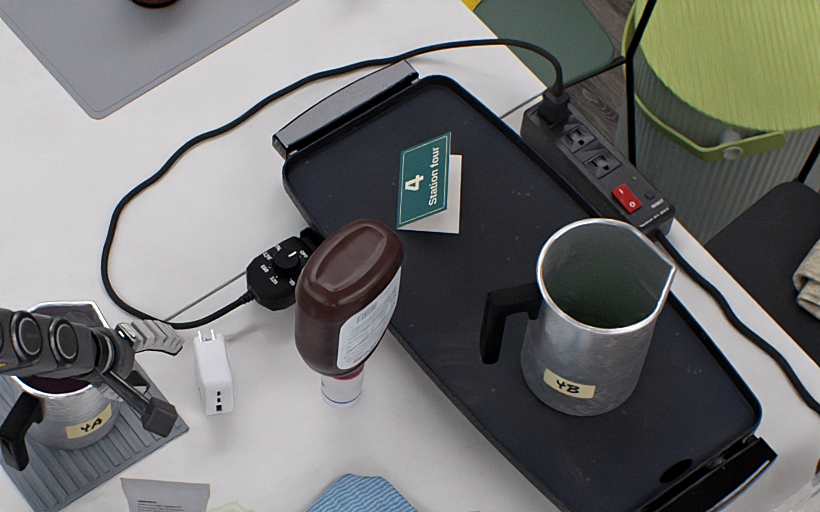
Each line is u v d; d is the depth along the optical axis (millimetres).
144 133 2137
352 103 2083
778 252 2417
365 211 2028
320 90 2169
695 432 1906
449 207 2031
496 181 2049
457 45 2164
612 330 1771
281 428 1961
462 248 2007
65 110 2151
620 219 2053
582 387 1862
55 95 2161
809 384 1994
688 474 1870
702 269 2061
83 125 2141
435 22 2219
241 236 2073
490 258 2002
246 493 1925
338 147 2067
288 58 2190
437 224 2020
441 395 1982
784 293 2387
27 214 2083
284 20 2217
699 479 1868
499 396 1923
